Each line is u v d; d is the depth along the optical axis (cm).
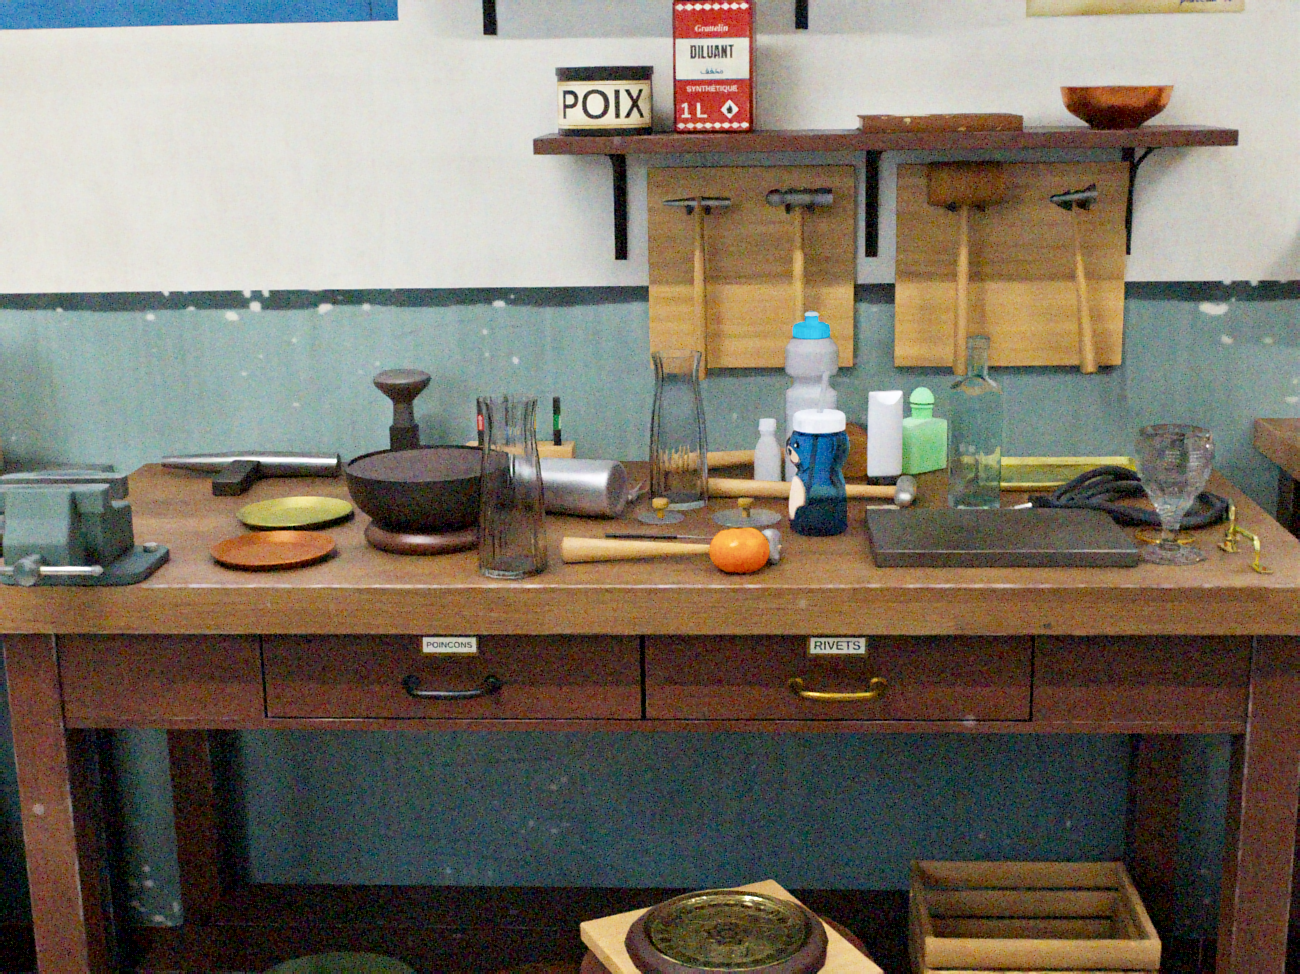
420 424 261.8
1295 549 207.4
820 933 184.8
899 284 251.5
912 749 269.4
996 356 253.1
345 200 254.8
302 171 254.1
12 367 263.3
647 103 235.8
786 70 247.1
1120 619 195.5
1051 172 246.7
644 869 276.5
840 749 270.0
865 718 203.7
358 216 255.2
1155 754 257.2
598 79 231.7
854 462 246.7
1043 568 201.5
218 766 270.2
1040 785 269.6
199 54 251.1
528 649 204.0
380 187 254.1
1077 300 246.2
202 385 262.3
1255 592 193.9
